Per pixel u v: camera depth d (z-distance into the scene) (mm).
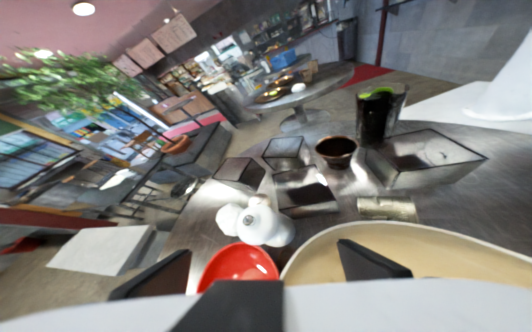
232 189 350
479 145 216
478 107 383
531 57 273
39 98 1248
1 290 1848
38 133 2947
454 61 1512
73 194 1984
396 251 136
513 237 142
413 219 152
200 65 5345
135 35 3864
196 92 4693
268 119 2759
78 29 2637
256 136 2411
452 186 191
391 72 2320
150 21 3552
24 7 1818
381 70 2505
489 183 179
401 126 300
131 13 2919
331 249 141
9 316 1463
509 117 352
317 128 409
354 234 132
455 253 103
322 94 635
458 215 168
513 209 155
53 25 2290
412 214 153
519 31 1052
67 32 2578
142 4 2818
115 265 932
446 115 435
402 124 303
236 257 208
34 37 2337
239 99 2364
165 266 58
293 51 1452
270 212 172
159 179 2228
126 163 3864
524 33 1035
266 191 305
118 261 948
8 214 1350
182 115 5515
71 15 2271
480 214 162
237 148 2344
